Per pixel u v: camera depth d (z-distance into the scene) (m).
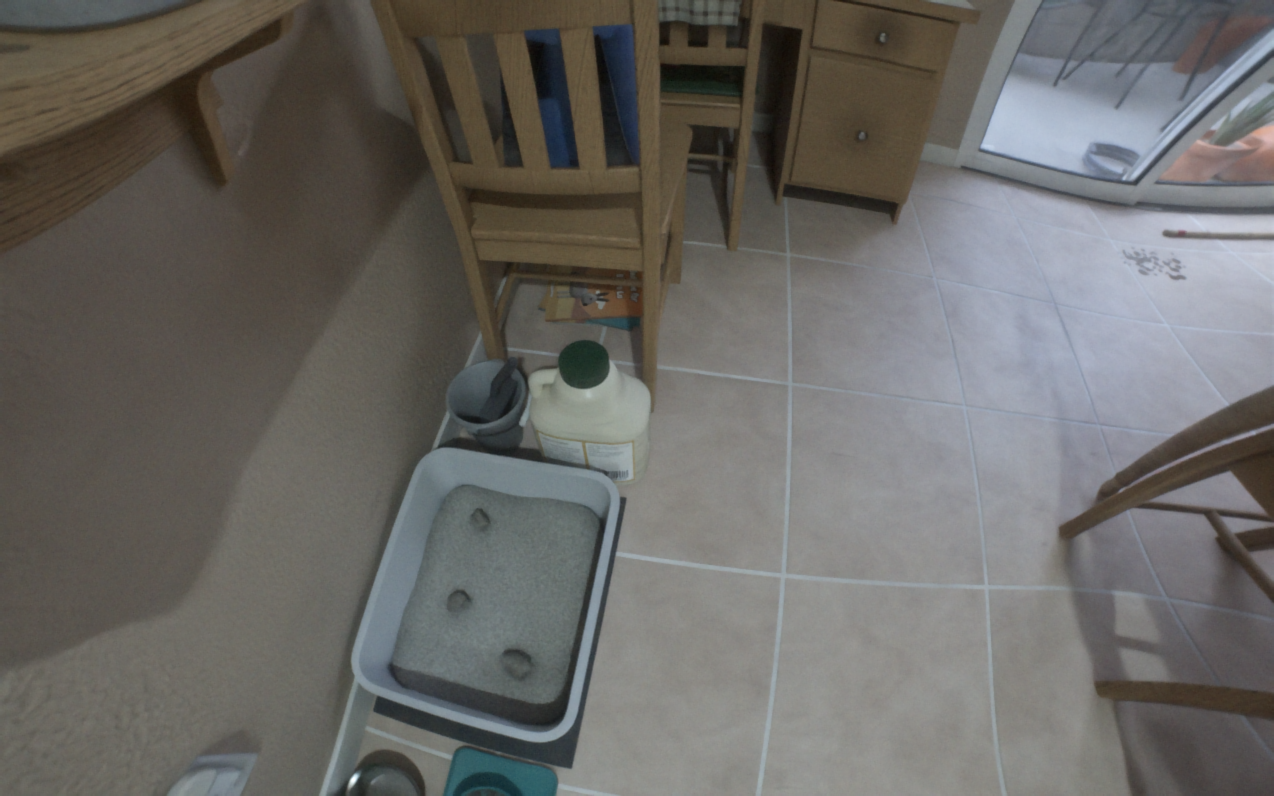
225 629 0.558
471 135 0.799
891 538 1.091
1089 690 0.849
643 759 0.862
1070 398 1.273
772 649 0.975
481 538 1.069
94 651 0.404
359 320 0.840
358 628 0.893
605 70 0.830
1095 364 1.341
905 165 1.482
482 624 0.961
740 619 1.015
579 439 1.048
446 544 1.062
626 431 1.028
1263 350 1.351
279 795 0.646
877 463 1.199
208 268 0.505
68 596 0.381
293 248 0.651
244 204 0.543
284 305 0.653
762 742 0.868
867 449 1.221
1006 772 0.782
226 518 0.568
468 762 0.853
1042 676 0.872
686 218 1.720
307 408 0.730
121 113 0.365
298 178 0.630
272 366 0.644
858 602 1.016
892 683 0.909
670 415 1.295
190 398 0.502
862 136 1.420
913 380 1.330
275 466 0.665
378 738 0.872
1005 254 1.630
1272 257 1.615
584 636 0.862
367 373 0.885
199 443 0.520
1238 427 0.806
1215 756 0.793
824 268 1.575
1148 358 1.347
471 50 1.030
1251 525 1.031
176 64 0.248
